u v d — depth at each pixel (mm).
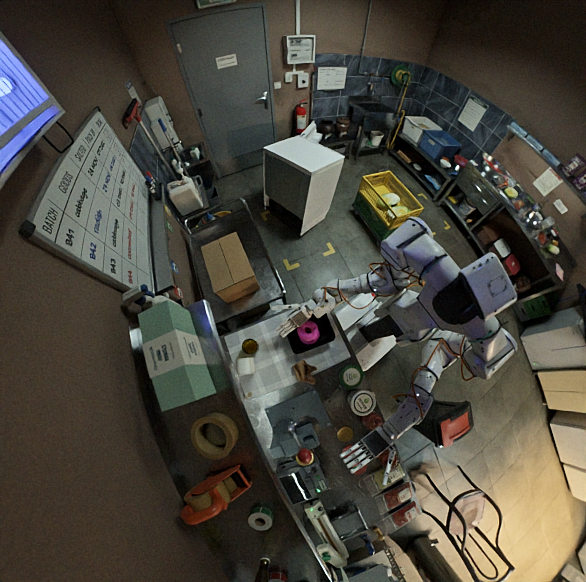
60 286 276
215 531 296
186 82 1347
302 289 2035
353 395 785
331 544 549
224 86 1556
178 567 167
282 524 309
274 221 2354
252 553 270
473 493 836
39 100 157
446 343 626
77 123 353
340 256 2153
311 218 2071
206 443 382
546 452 1040
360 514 617
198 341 483
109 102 550
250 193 2544
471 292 333
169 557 172
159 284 691
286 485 717
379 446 490
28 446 111
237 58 1311
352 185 2550
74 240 328
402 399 1601
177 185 1145
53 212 266
